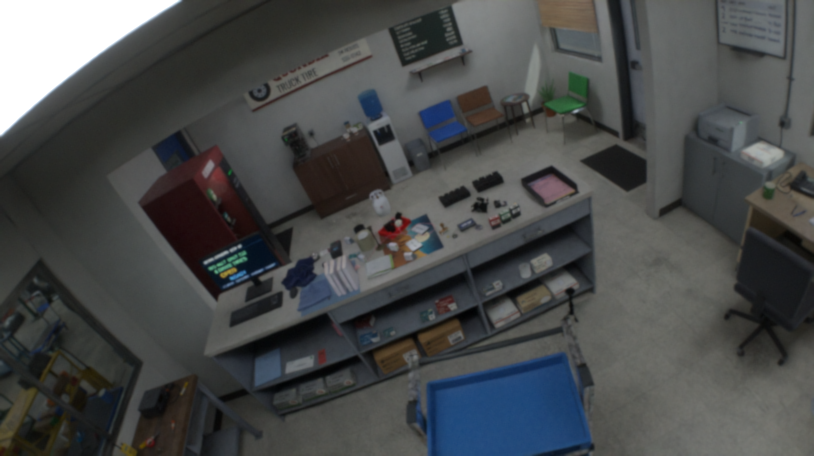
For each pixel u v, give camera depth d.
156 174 3.750
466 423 1.421
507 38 5.052
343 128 5.326
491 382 1.529
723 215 2.593
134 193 3.251
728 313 2.128
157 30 0.998
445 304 2.622
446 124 5.585
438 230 2.540
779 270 1.449
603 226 3.378
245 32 1.844
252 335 2.357
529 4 4.831
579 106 4.494
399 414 2.662
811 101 1.734
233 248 2.531
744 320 2.084
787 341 1.811
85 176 2.016
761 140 2.285
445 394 1.564
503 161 4.980
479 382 1.551
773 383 1.684
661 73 2.412
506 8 4.820
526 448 1.248
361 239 2.606
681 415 1.856
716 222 2.707
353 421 2.739
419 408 1.415
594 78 4.357
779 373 1.703
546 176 2.555
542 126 5.385
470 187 2.816
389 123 5.059
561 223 2.386
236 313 2.579
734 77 2.335
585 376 1.215
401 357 2.806
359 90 5.090
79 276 2.243
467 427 1.405
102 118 1.876
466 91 5.373
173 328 2.756
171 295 2.596
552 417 1.304
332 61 4.787
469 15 4.800
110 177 2.094
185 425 2.085
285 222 5.901
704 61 2.414
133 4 0.500
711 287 2.404
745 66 2.181
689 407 1.867
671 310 2.430
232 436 2.697
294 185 5.621
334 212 5.516
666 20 2.197
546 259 2.582
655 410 1.959
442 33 4.863
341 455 2.530
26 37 0.329
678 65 2.399
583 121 5.082
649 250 2.936
